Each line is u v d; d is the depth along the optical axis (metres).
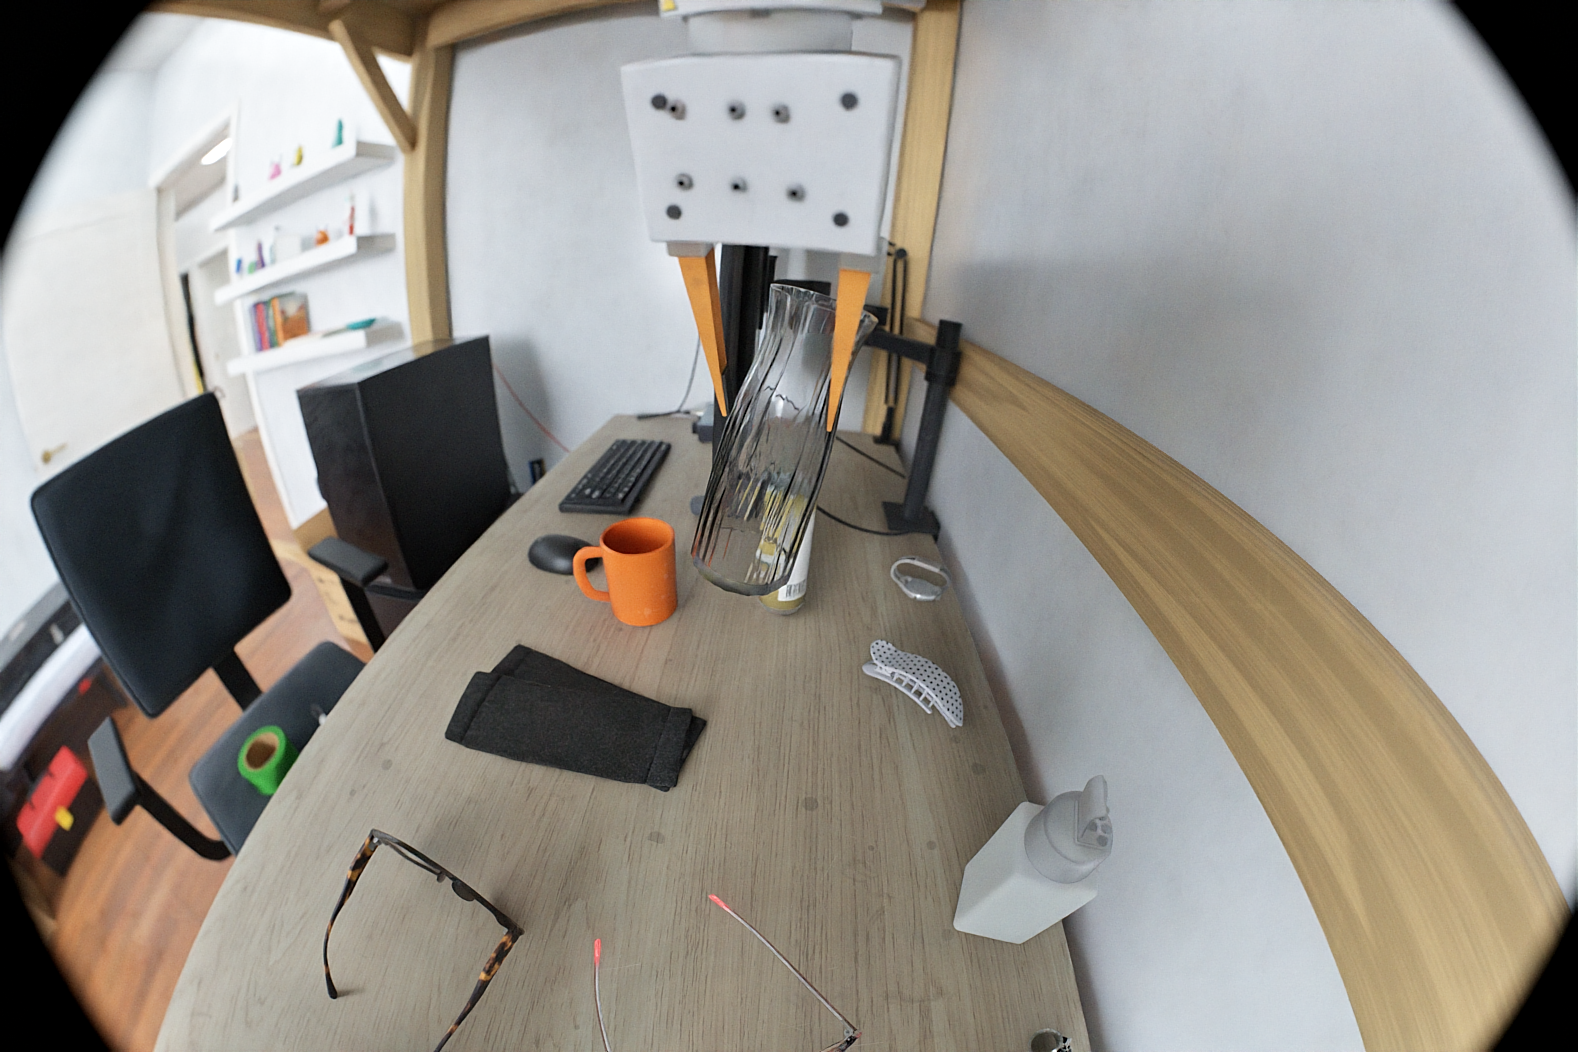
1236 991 0.127
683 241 0.166
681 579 0.604
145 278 0.622
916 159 0.831
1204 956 0.162
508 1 0.525
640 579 0.486
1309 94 0.093
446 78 0.673
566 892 0.270
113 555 0.254
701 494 0.810
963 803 0.369
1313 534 0.164
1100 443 0.318
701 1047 0.194
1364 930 0.063
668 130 0.125
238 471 0.506
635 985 0.223
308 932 0.167
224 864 0.499
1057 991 0.224
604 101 0.803
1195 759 0.229
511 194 0.914
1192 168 0.213
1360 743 0.098
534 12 0.559
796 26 0.092
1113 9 0.220
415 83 0.622
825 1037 0.207
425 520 0.839
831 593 0.611
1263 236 0.170
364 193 0.829
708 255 0.195
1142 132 0.254
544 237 0.988
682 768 0.379
